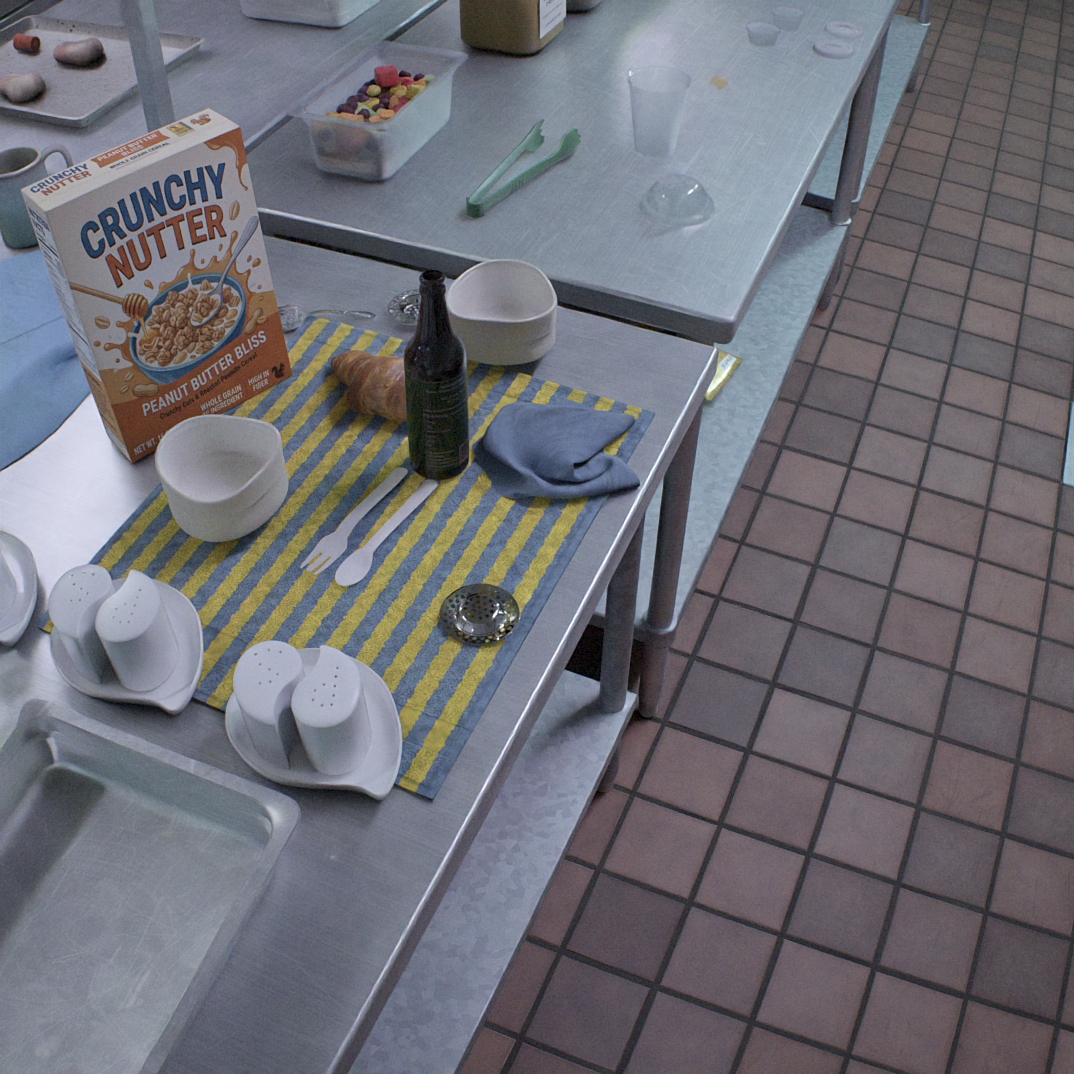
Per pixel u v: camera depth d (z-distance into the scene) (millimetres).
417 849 867
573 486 1112
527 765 1663
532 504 1113
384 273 1386
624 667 1644
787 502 2376
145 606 919
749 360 2284
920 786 1911
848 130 2476
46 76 1829
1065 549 2285
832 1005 1646
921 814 1873
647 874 1807
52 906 821
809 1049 1600
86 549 1077
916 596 2203
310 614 1019
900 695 2042
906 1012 1633
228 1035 760
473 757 924
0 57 1903
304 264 1402
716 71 1792
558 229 1453
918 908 1753
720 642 2128
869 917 1746
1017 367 2696
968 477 2430
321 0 1875
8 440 1178
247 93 1745
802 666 2089
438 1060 1361
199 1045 754
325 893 840
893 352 2726
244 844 863
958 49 4031
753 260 1409
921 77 3832
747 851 1833
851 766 1941
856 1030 1619
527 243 1430
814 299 2431
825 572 2245
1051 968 1669
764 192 1524
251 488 1025
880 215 3165
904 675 2073
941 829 1851
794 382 2642
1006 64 3958
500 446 1136
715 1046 1608
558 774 1652
